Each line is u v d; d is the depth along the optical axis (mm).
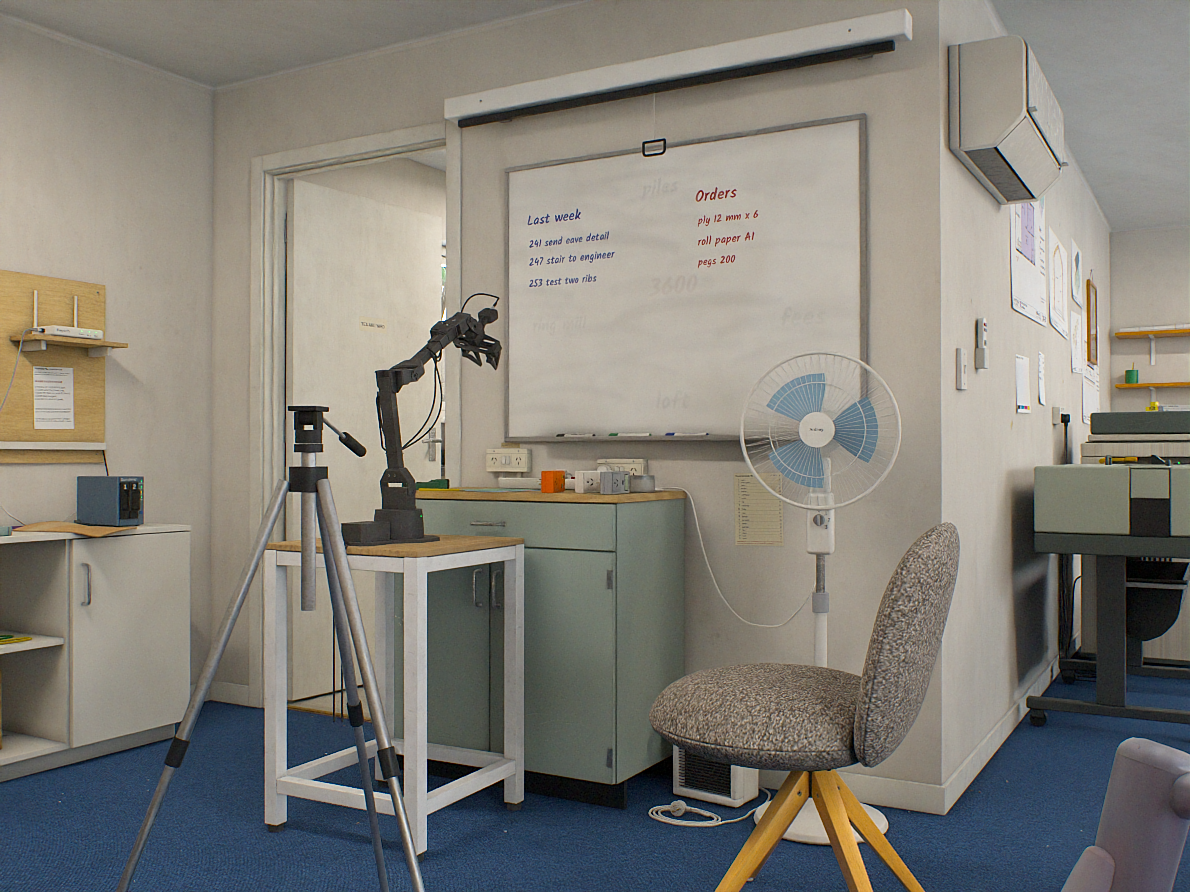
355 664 4562
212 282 4379
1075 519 3768
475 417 3738
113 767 3397
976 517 3377
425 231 4925
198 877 2511
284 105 4193
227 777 3299
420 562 2619
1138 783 592
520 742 3010
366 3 3556
